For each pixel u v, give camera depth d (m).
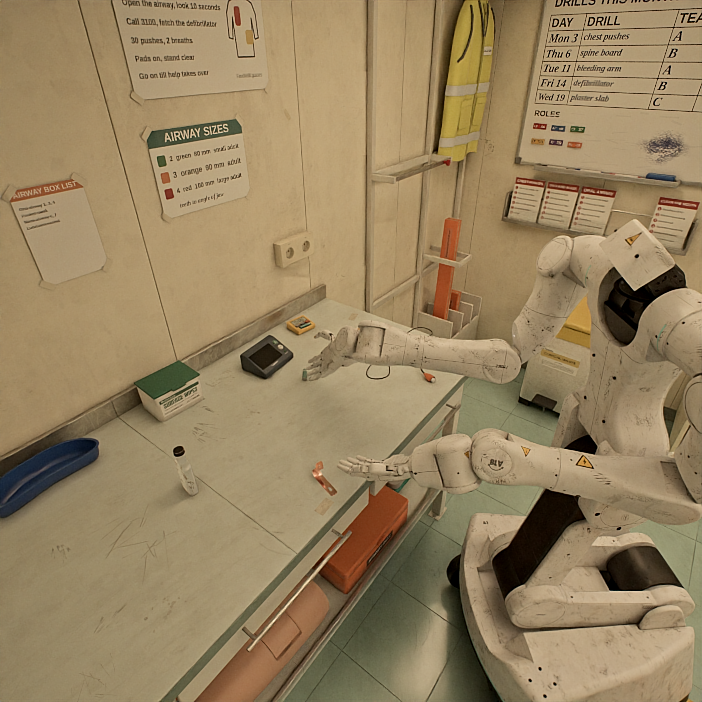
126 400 1.273
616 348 0.812
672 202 1.972
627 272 0.702
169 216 1.207
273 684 1.251
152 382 1.247
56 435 1.146
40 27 0.870
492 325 2.822
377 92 1.711
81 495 1.046
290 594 1.304
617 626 1.213
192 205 1.250
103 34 0.955
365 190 1.854
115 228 1.109
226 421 1.248
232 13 1.159
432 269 2.542
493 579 1.404
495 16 2.084
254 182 1.396
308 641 1.340
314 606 1.296
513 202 2.372
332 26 1.435
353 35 1.518
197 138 1.197
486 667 1.248
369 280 2.060
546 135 2.160
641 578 1.246
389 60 1.705
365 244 1.983
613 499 0.796
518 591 1.176
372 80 1.625
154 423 1.245
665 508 0.768
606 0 1.817
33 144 0.923
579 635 1.196
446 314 2.569
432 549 1.818
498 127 2.288
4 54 0.842
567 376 2.279
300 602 1.287
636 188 2.050
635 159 1.991
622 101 1.929
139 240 1.167
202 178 1.247
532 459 0.811
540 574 1.135
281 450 1.156
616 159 2.033
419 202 2.233
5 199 0.914
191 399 1.288
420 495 1.771
